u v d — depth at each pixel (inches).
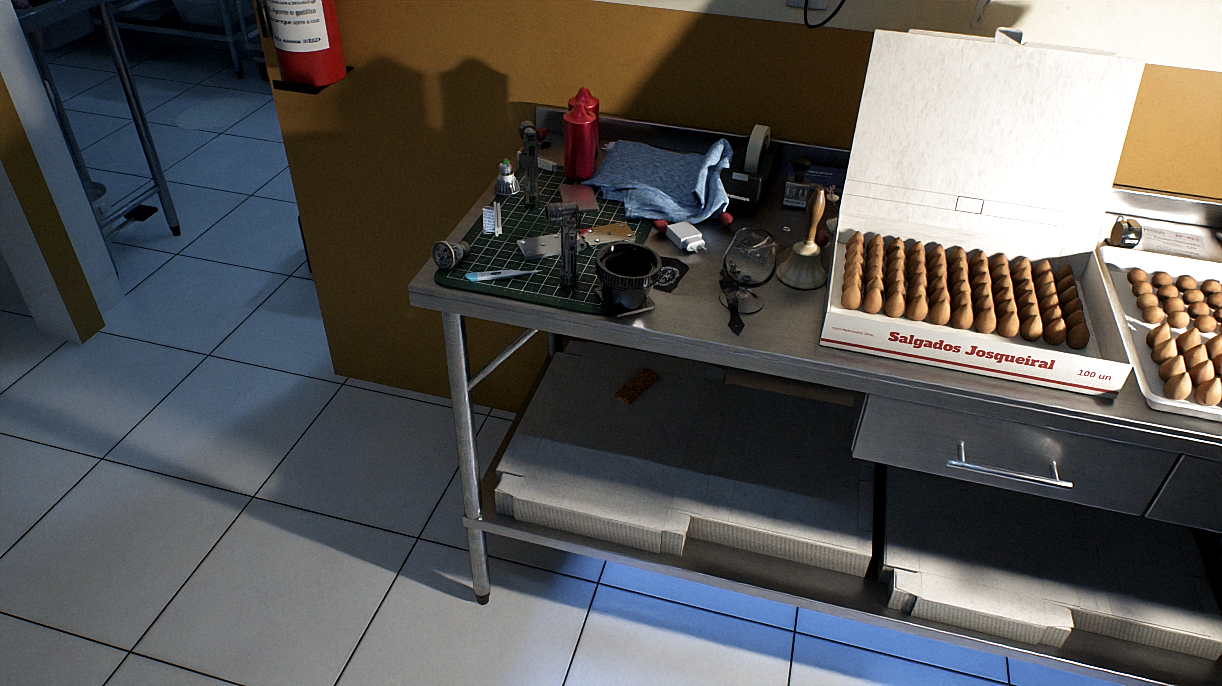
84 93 161.16
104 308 107.32
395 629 73.28
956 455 50.06
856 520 65.38
